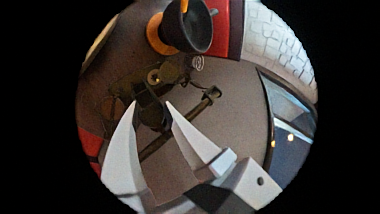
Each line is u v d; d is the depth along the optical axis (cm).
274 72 51.3
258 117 22.6
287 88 34.7
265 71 50.3
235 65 53.9
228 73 44.1
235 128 21.9
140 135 22.8
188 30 17.5
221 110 27.0
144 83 11.0
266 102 26.2
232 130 21.7
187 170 15.3
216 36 47.7
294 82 31.1
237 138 19.7
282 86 39.3
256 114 23.6
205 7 7.6
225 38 45.6
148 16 6.7
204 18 13.5
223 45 53.1
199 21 15.5
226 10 18.7
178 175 14.2
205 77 42.1
